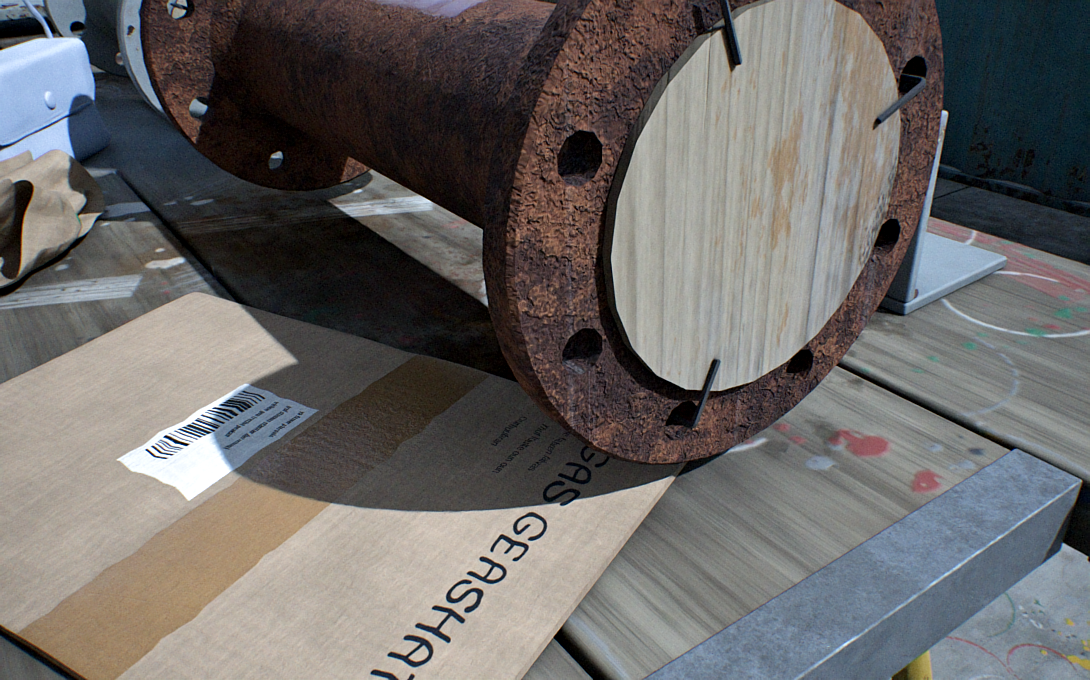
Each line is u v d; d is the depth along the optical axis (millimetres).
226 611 318
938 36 356
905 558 340
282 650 302
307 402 437
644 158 284
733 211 318
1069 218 2710
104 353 491
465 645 303
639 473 384
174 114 621
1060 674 1220
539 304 288
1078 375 455
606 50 266
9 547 349
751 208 323
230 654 301
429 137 411
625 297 303
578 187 279
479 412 425
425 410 426
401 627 310
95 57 1056
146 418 428
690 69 281
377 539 350
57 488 381
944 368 464
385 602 321
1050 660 1242
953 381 453
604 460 393
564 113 266
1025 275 562
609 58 268
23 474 393
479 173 383
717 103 293
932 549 344
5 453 409
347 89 475
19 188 577
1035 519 364
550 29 266
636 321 310
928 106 370
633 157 281
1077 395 438
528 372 299
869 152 350
